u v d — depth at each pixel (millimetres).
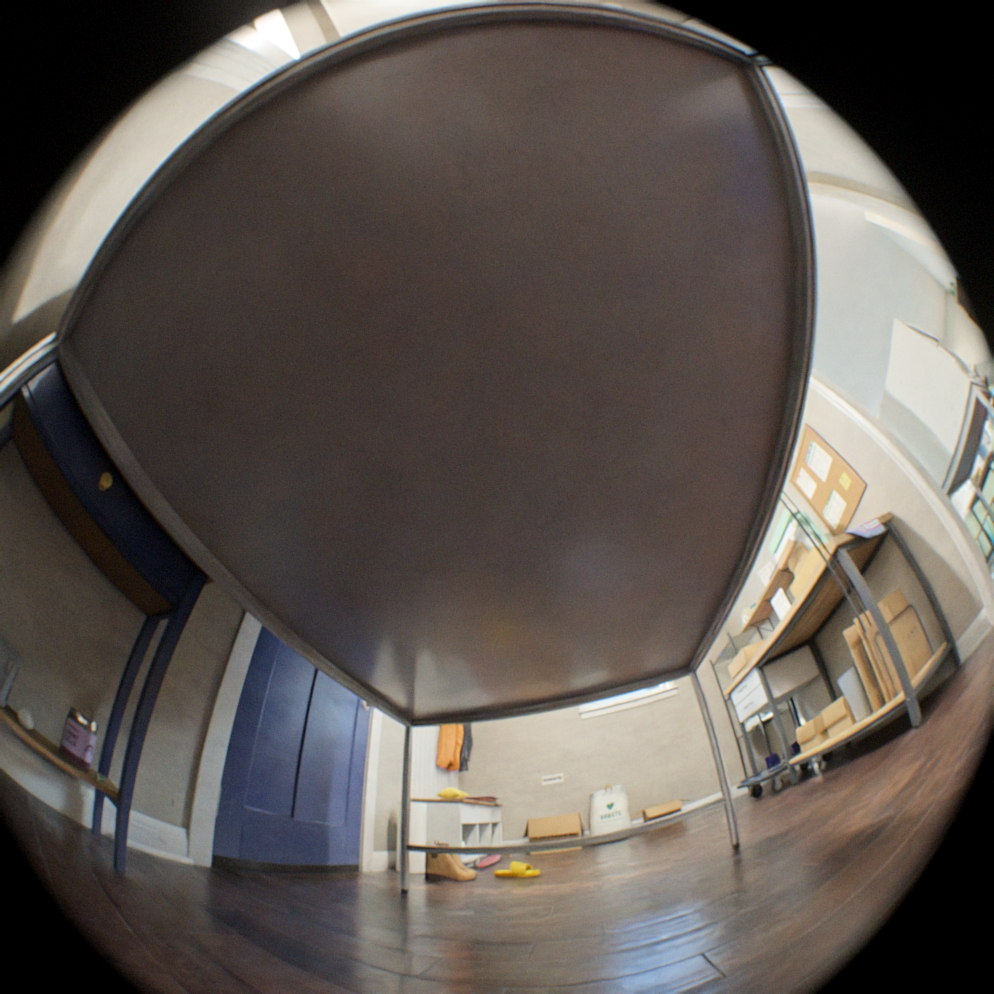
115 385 311
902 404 607
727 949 139
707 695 2656
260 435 438
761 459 484
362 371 392
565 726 2983
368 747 1630
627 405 433
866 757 529
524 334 368
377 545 612
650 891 560
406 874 895
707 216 226
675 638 944
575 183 230
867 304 990
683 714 2640
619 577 705
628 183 220
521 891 876
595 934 380
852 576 773
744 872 391
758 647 1780
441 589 708
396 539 603
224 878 465
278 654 1228
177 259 221
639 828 819
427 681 1050
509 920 559
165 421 388
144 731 400
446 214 262
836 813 336
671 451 484
